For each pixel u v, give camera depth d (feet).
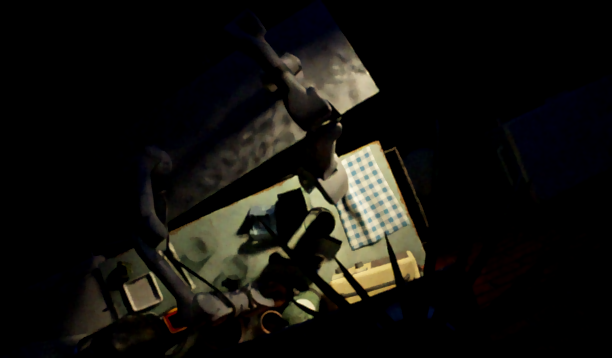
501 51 6.513
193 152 4.424
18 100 8.132
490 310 1.147
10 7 6.659
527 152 4.180
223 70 4.351
